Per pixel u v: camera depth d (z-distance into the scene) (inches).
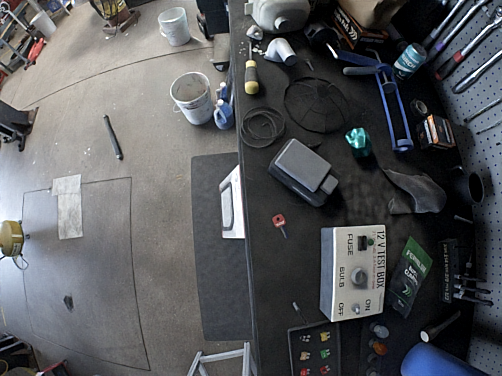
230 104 55.60
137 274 57.25
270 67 18.62
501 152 10.70
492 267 11.55
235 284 56.27
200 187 62.05
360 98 17.84
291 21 17.54
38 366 46.27
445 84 16.47
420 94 18.14
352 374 12.69
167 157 64.56
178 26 64.42
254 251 15.26
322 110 17.53
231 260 57.68
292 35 19.70
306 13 16.75
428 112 16.81
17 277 55.62
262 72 18.49
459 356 11.65
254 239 15.44
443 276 13.76
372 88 18.13
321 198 13.99
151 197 62.05
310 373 12.84
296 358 13.22
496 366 6.70
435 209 12.88
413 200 15.13
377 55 17.82
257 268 15.00
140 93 70.39
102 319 53.76
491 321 9.84
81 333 52.13
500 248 11.20
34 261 57.46
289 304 14.38
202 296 55.63
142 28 79.95
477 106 12.68
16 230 52.80
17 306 52.56
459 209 15.34
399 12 19.32
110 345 51.71
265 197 16.05
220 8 42.83
